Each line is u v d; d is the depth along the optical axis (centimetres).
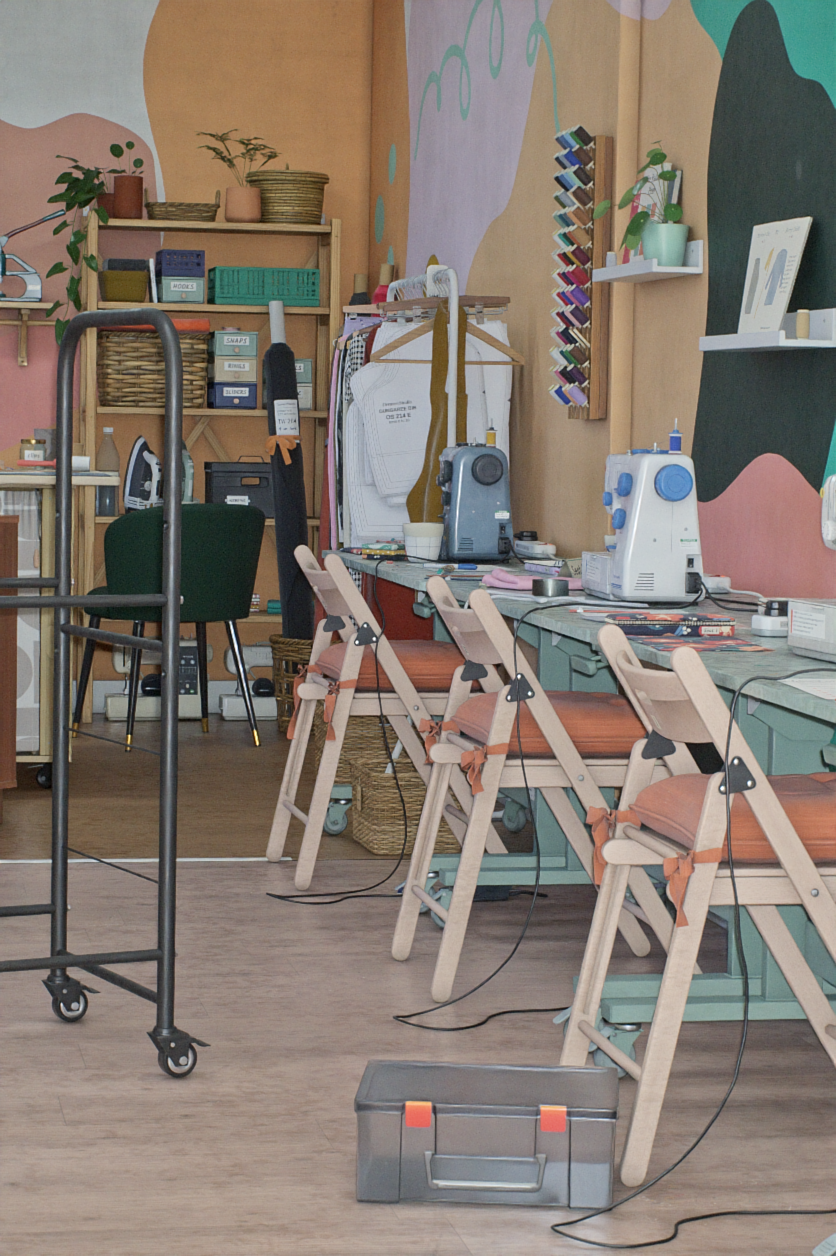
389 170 1018.4
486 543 714.0
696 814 423.1
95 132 1038.4
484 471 709.5
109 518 1013.5
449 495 714.0
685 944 414.6
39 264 1038.0
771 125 604.5
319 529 1009.9
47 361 1041.0
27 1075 478.5
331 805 755.9
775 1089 478.8
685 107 668.2
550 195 778.1
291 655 991.7
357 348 812.6
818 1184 419.5
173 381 469.0
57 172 1036.8
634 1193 399.2
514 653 537.4
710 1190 415.1
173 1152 430.6
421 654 677.6
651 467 562.1
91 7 1034.9
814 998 463.4
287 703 995.8
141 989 484.6
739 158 626.5
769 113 605.9
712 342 604.6
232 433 1055.4
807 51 581.6
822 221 571.9
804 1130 451.4
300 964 579.6
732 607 563.8
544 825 643.4
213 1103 461.6
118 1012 530.0
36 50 1032.4
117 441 1047.8
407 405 792.6
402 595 809.6
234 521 933.3
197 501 1036.8
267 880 683.0
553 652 640.9
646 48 701.9
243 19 1045.4
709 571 647.0
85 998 521.0
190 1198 405.6
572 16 755.0
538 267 791.5
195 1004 538.5
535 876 621.8
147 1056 494.3
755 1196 412.4
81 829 760.2
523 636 642.6
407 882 584.7
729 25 634.4
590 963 455.9
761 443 610.0
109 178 1040.5
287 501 1007.1
